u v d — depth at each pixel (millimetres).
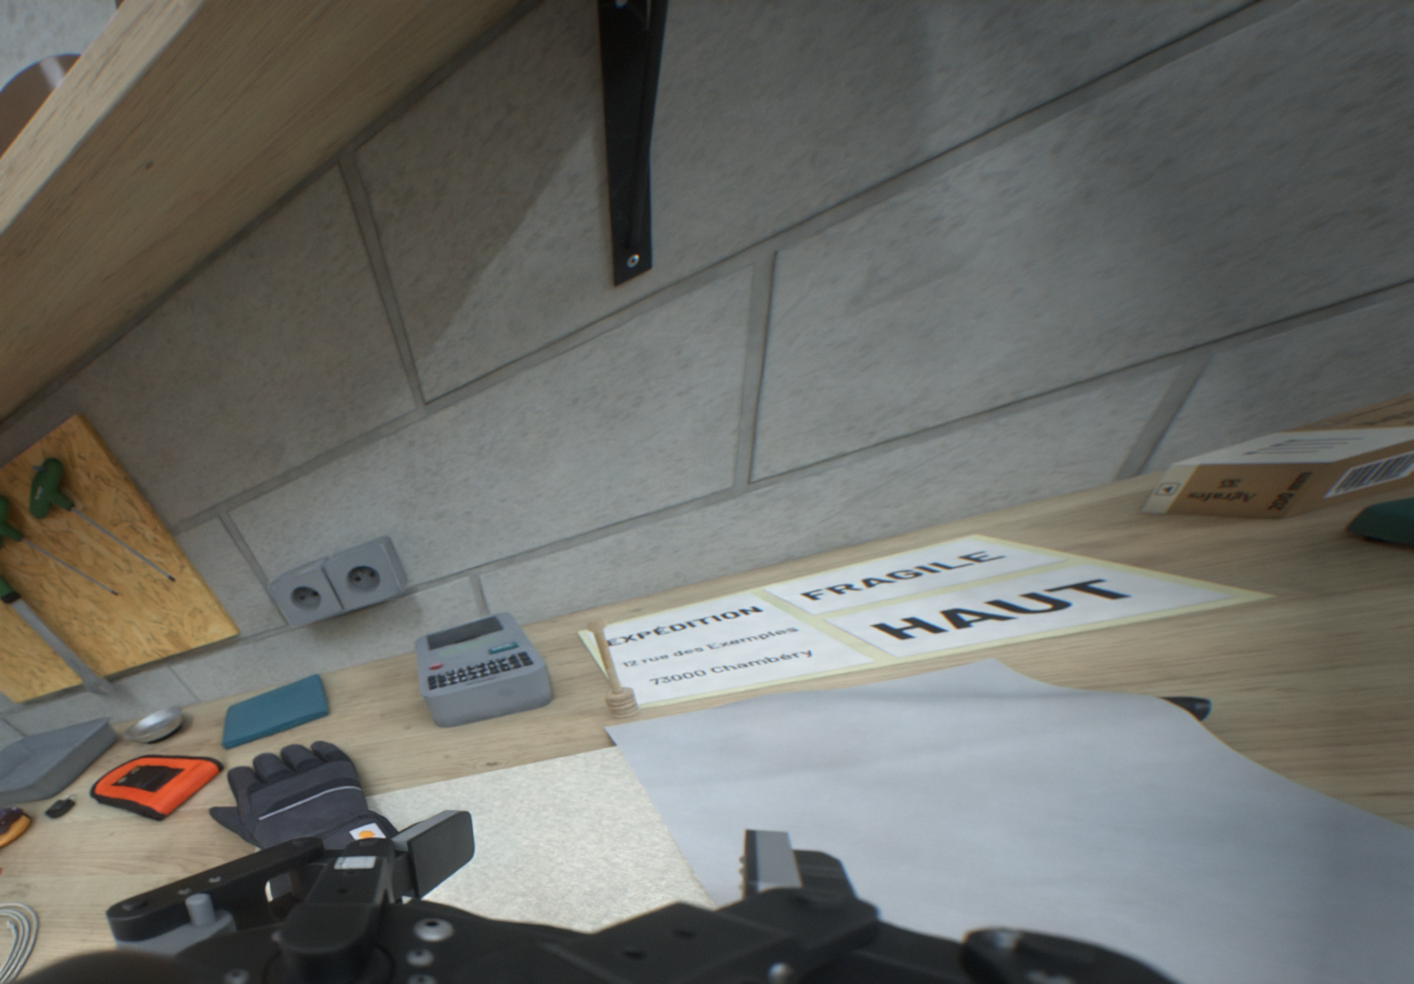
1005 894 200
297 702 664
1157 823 201
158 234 353
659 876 261
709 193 333
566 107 319
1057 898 192
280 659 752
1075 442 388
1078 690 255
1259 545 294
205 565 649
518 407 447
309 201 375
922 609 358
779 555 495
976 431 395
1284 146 279
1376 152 275
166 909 99
